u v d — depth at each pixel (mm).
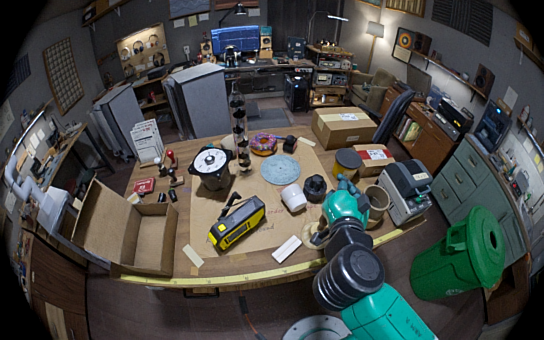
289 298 992
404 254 1153
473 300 596
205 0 1475
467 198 982
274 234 469
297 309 936
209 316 858
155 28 1534
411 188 405
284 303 967
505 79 479
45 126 645
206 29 1834
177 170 614
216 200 536
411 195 444
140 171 602
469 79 993
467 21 611
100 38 1191
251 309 928
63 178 996
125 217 381
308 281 1076
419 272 895
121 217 367
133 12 1206
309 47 2105
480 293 600
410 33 1580
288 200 492
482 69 685
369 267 166
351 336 425
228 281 374
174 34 1732
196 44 1954
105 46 1339
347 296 151
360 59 2603
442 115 1310
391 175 487
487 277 314
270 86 2731
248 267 404
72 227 757
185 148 698
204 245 434
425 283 797
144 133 565
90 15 712
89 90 1428
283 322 871
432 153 1488
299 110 2518
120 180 1586
